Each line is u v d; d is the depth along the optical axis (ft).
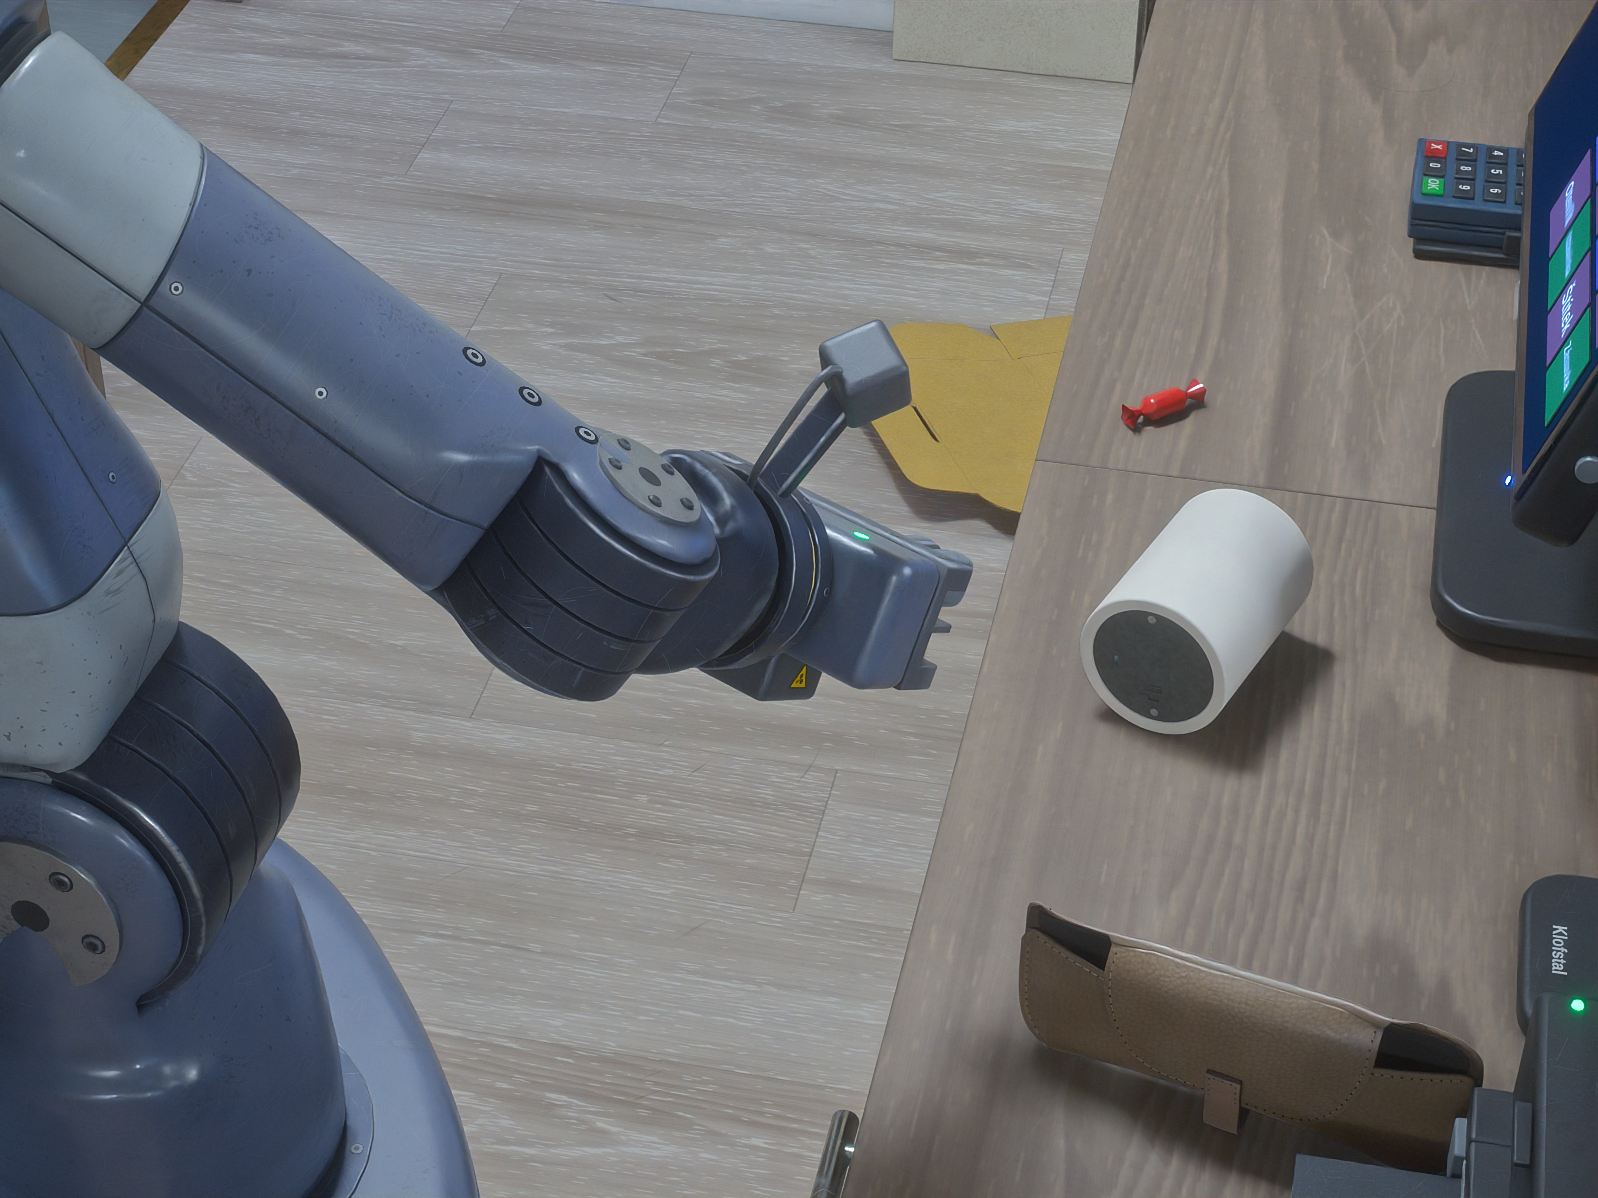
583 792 8.879
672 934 8.402
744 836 8.731
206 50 12.633
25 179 2.941
